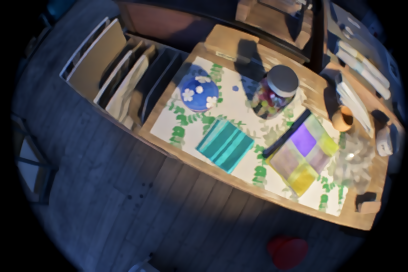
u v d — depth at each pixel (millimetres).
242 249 1153
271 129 528
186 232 1200
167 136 516
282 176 461
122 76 818
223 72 584
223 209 1265
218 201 1285
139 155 1381
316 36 893
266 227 1213
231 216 1247
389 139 419
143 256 1103
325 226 1180
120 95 738
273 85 382
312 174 472
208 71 584
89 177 1297
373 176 470
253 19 659
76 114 1477
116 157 1367
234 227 1218
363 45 701
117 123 1073
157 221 1219
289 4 619
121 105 789
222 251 1148
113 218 1199
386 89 521
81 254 1019
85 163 1335
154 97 879
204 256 1131
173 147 507
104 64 848
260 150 508
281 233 1189
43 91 1566
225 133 514
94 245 1084
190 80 499
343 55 567
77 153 1357
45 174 1121
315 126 518
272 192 470
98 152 1375
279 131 526
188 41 962
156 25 933
